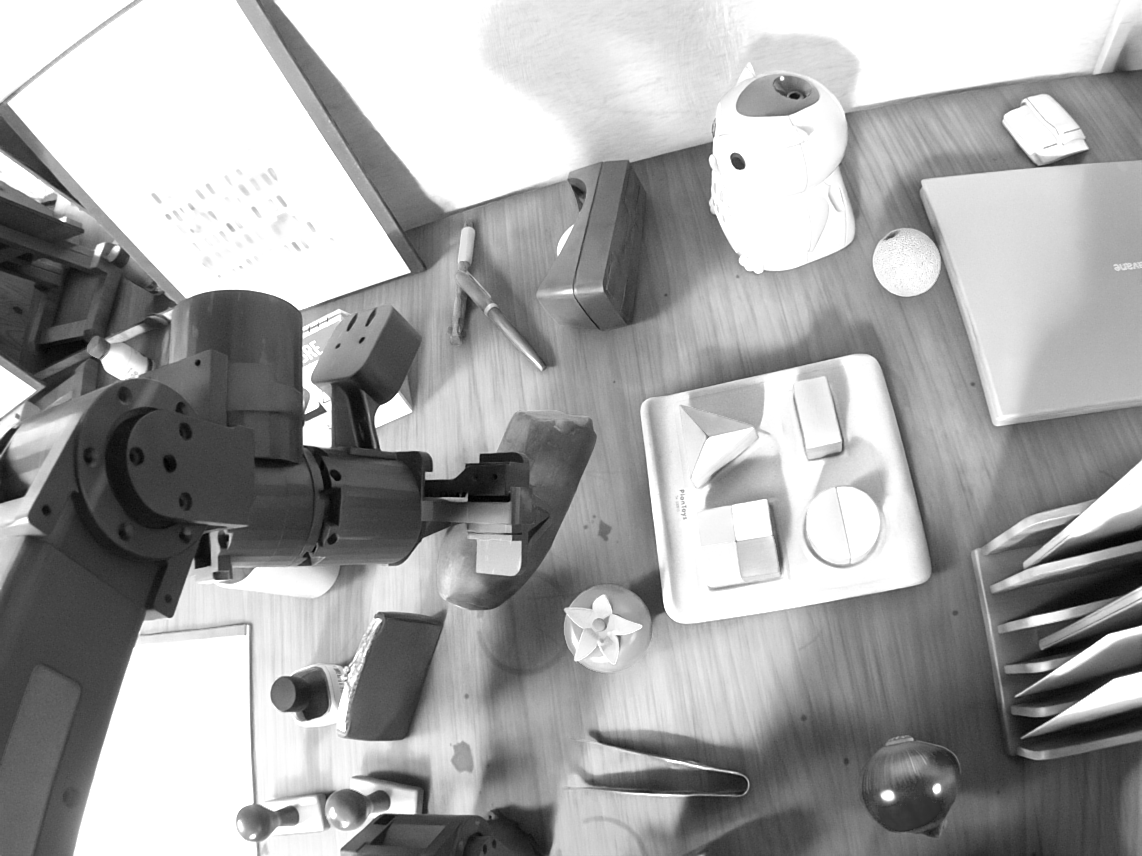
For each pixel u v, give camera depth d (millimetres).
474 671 477
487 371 571
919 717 379
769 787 391
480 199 657
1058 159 483
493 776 443
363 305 646
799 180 431
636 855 396
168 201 533
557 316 544
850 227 496
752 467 462
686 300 541
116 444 172
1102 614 277
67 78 416
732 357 511
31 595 138
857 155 547
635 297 556
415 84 514
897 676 393
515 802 432
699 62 522
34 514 143
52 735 134
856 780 376
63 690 141
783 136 412
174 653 558
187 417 196
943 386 453
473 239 625
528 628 478
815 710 401
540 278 592
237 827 405
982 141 516
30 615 137
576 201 615
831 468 440
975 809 345
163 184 517
